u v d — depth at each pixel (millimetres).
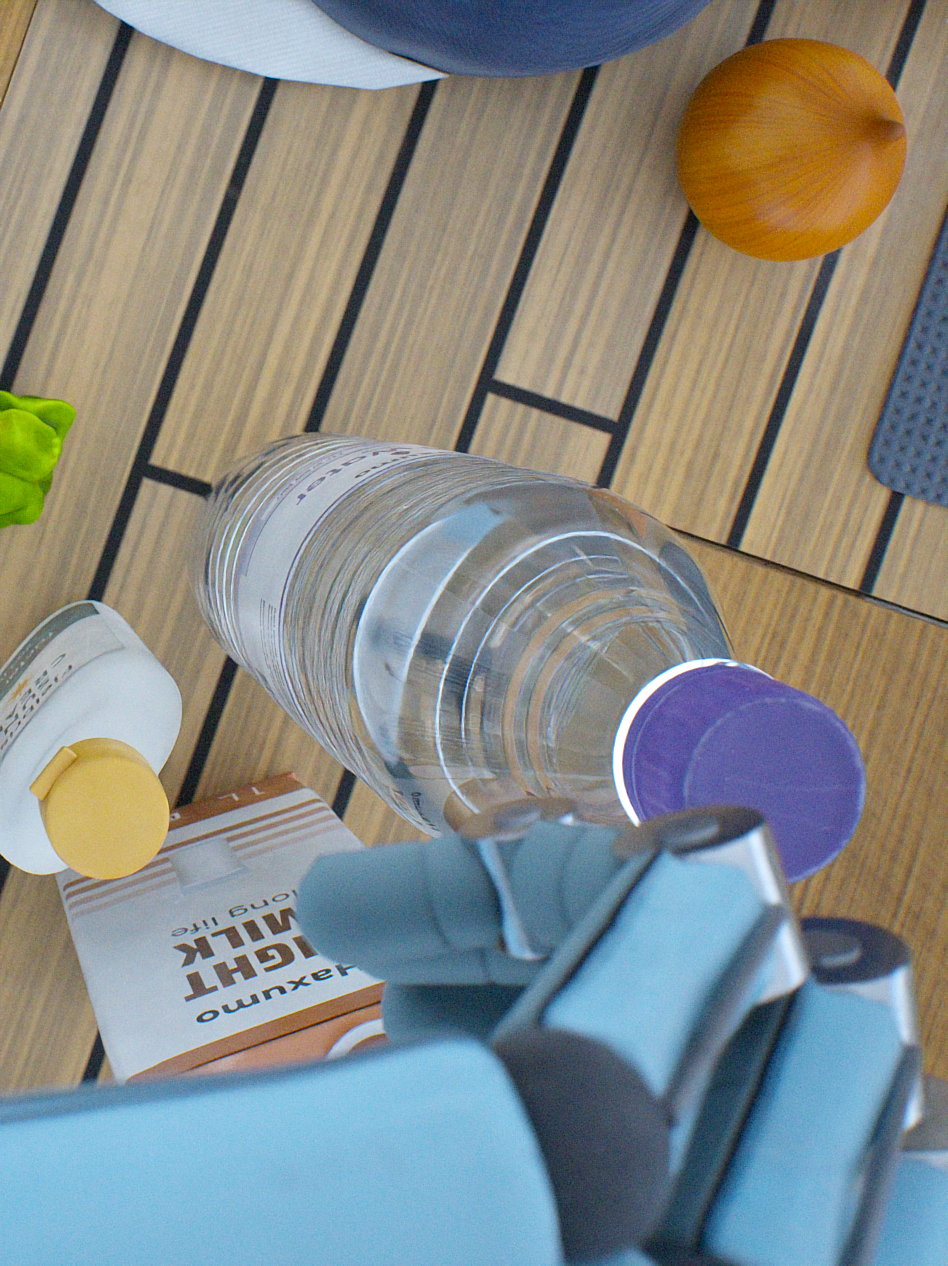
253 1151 123
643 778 283
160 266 578
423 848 196
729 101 544
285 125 580
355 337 585
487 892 190
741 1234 137
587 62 552
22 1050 583
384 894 194
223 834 541
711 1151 147
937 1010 615
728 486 601
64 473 577
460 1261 120
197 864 521
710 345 598
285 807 549
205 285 580
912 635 609
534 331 592
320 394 585
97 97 574
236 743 586
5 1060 582
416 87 584
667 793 275
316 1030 394
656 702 288
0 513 540
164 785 584
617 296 594
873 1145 158
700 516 600
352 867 198
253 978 427
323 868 200
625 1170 123
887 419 603
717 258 597
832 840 274
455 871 192
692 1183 143
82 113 573
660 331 596
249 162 580
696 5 544
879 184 541
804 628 605
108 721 448
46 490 563
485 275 589
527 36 532
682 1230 137
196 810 573
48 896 582
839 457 604
